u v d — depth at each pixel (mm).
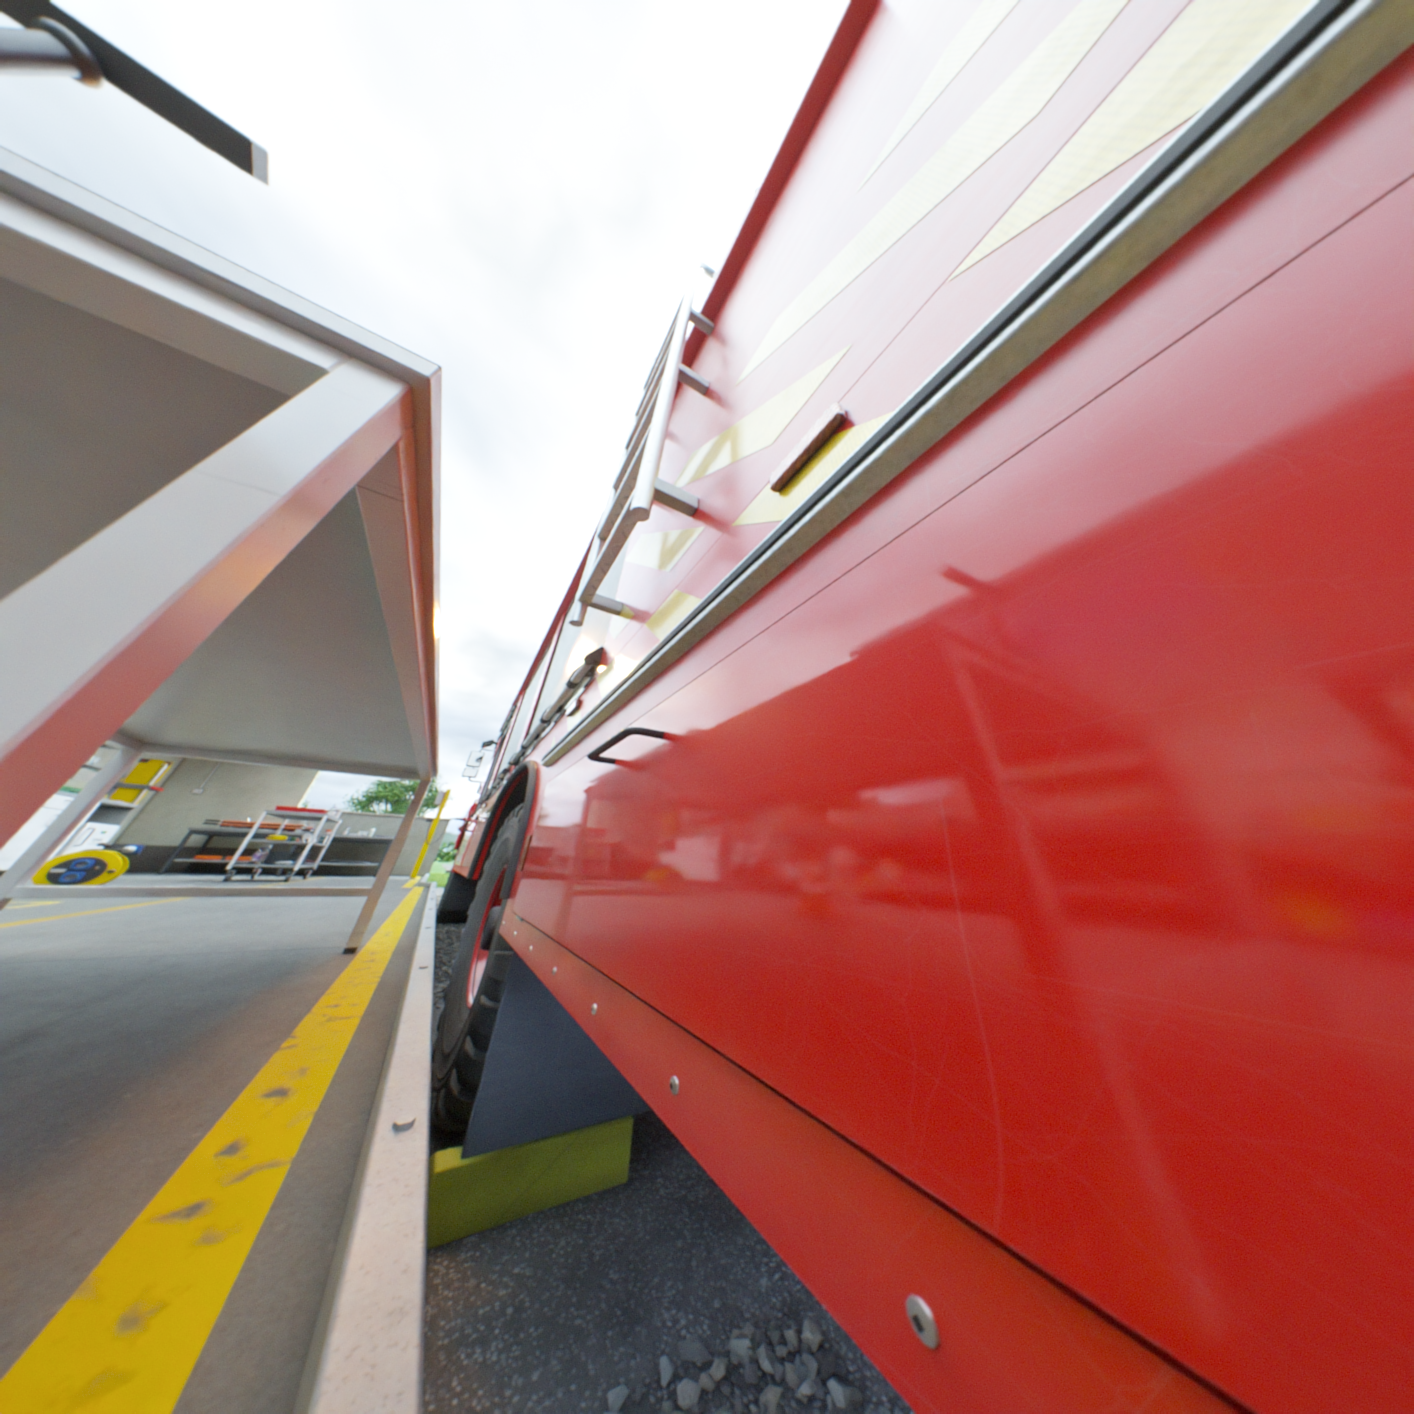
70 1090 453
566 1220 779
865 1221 140
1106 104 211
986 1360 107
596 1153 875
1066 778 130
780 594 332
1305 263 122
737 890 249
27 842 3316
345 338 235
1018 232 235
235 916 1748
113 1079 477
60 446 303
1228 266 142
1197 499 126
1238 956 93
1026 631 156
